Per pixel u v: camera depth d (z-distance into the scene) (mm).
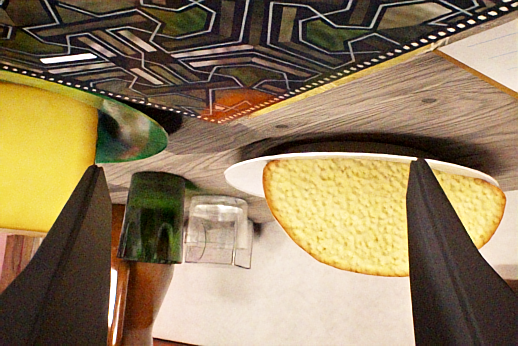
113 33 166
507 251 687
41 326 104
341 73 182
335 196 506
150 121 417
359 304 861
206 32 161
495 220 513
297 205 504
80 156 416
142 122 425
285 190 504
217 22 155
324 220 505
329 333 900
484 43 310
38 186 406
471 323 102
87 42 173
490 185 514
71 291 117
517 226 683
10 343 101
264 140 534
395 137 497
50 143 412
